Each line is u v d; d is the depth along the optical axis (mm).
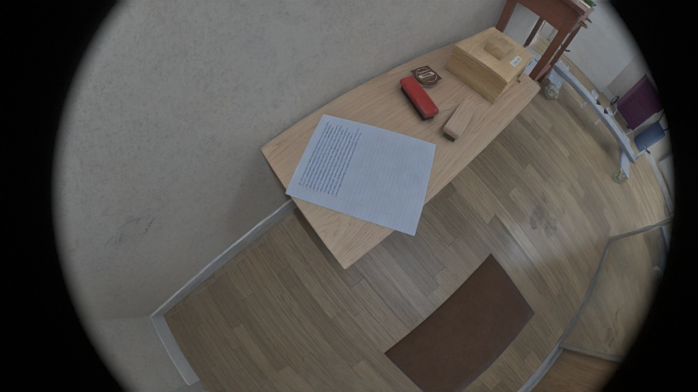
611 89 1199
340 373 671
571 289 735
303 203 430
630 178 956
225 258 781
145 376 353
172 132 286
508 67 453
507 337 684
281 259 829
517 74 478
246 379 635
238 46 264
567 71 1038
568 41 788
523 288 765
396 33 465
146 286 488
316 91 477
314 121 497
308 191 438
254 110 397
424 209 897
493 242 843
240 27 239
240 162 484
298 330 732
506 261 812
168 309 702
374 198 433
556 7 383
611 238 778
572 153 1008
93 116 137
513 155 989
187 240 530
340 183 444
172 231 452
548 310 714
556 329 672
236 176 510
